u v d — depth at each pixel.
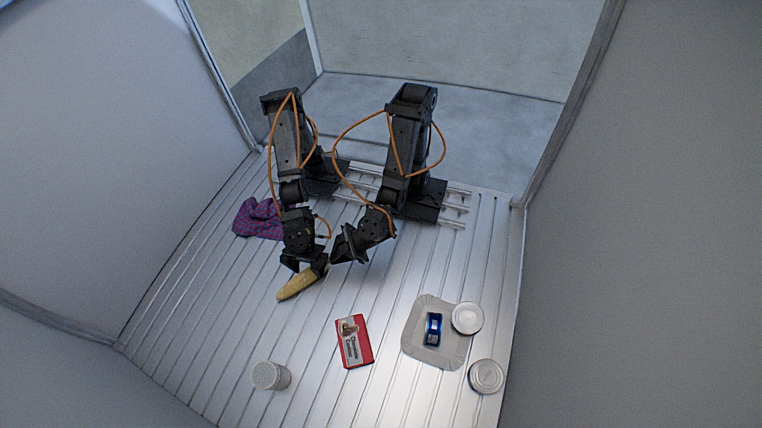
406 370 0.683
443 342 0.714
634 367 0.240
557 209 0.627
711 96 0.194
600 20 0.443
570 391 0.350
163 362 0.723
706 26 0.193
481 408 0.613
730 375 0.126
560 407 0.360
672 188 0.248
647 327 0.240
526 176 2.062
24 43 0.375
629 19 0.372
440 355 0.696
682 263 0.213
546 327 0.515
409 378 0.671
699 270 0.189
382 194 0.705
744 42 0.145
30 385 0.277
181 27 0.751
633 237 0.309
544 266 0.625
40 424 0.224
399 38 2.638
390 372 0.684
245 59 2.104
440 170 2.165
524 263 0.800
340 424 0.620
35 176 0.482
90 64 0.540
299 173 0.675
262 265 0.893
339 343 0.690
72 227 0.596
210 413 0.641
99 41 0.541
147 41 0.666
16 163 0.432
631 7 0.363
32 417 0.223
